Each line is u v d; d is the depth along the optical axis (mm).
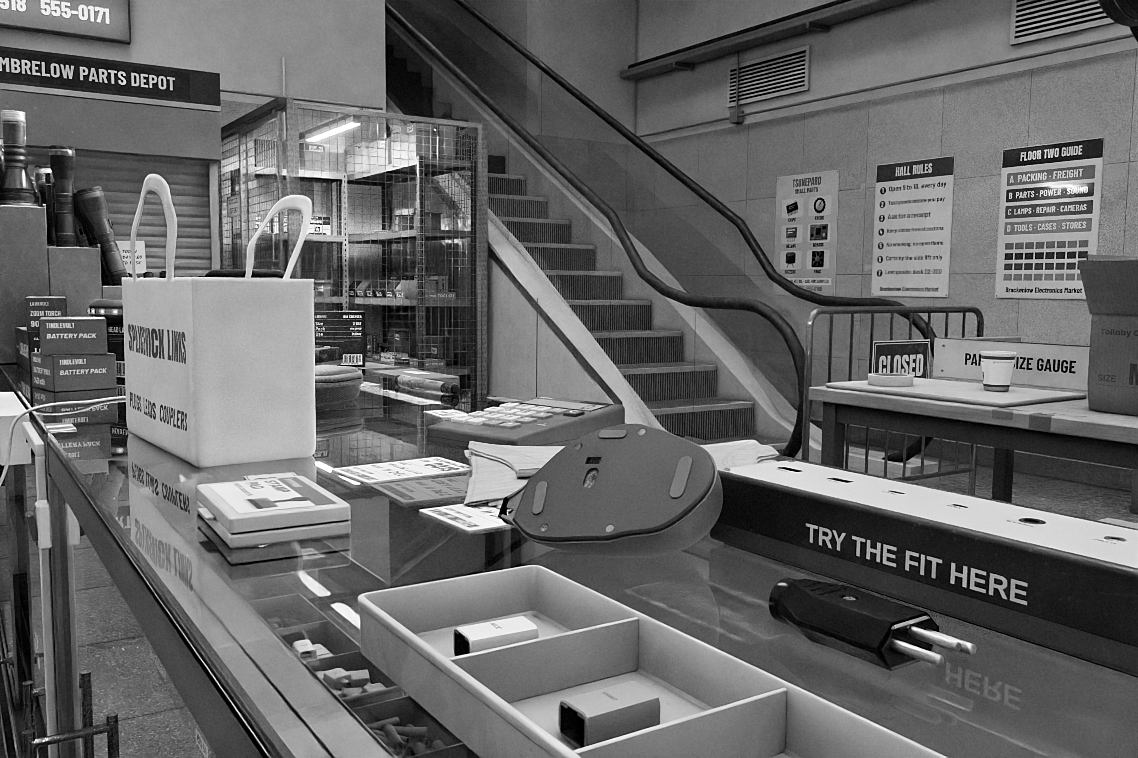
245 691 325
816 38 7108
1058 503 5035
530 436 793
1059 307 5660
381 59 7596
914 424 2163
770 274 5820
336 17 7376
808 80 7173
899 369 4493
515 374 6215
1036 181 5736
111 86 5987
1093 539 378
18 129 1611
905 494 458
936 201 6313
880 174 6676
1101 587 347
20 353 1543
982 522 404
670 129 8444
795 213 7350
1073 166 5546
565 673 324
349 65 7463
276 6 7129
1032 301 5798
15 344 1613
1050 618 363
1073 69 5527
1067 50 5551
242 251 6357
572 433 833
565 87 7591
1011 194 5872
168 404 767
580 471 490
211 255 6506
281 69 7188
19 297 1610
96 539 623
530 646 315
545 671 320
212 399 720
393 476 686
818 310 4164
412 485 656
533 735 251
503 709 264
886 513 424
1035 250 5761
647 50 8775
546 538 471
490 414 865
